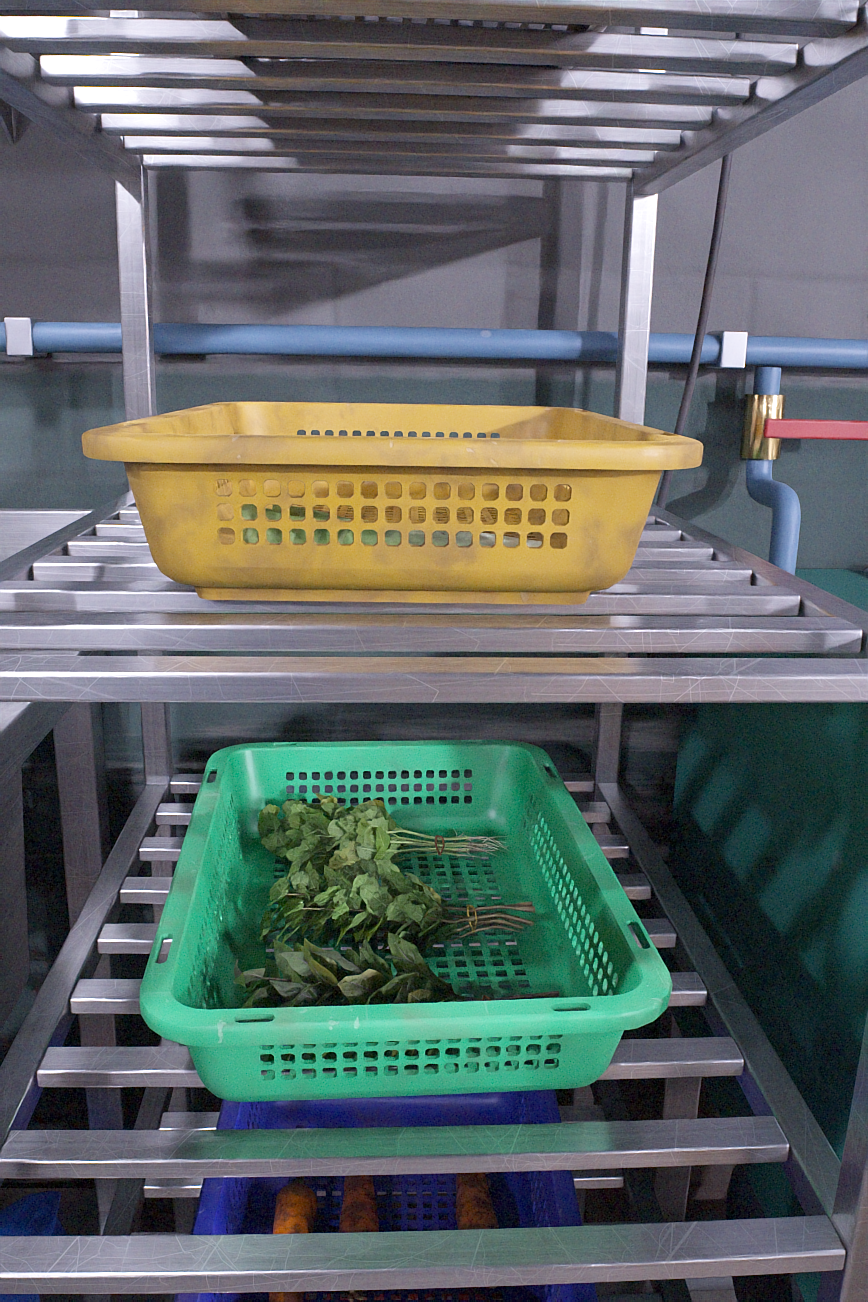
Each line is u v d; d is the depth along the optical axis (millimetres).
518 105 665
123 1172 525
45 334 930
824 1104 692
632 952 576
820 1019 701
